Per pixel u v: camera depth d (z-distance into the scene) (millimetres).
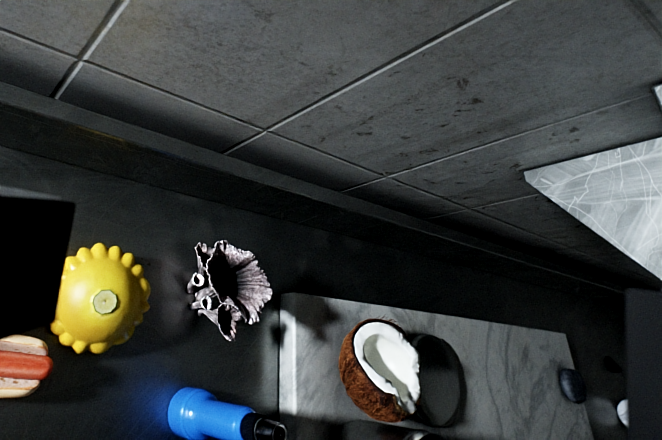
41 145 441
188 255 530
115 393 433
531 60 345
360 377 505
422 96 400
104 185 498
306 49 348
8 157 448
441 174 561
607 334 1174
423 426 621
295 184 533
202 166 469
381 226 642
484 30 317
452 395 654
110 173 501
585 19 302
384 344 576
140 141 429
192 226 547
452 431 652
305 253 641
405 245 739
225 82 396
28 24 336
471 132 457
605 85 370
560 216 690
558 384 877
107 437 416
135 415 436
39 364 371
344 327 596
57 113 390
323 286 640
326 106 425
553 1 289
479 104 407
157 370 464
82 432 406
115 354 445
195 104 434
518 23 309
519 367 816
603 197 462
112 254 440
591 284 982
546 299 1037
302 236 648
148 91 416
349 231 675
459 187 599
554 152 489
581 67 350
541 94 387
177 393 462
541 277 939
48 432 391
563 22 306
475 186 593
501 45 331
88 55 369
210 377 495
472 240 732
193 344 496
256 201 565
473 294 862
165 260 511
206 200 572
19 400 386
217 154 479
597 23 305
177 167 475
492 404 730
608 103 395
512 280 972
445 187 601
